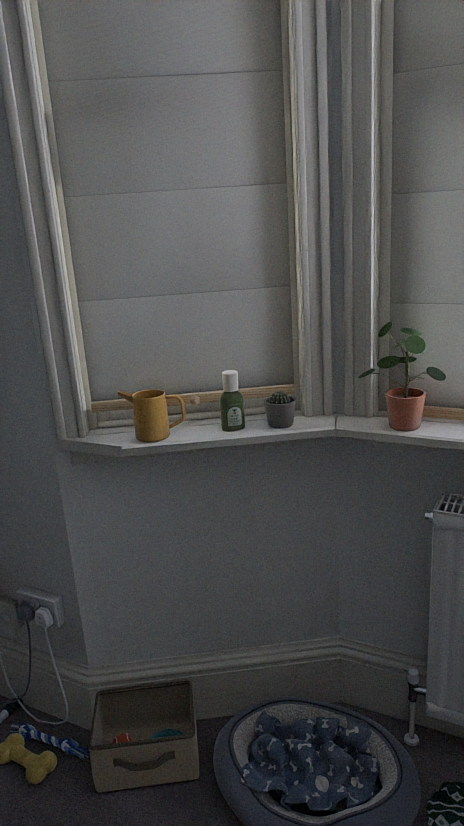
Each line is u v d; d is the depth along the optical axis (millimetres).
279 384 1665
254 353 1633
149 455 1645
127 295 1558
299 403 1710
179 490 1702
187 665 1859
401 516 1688
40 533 1756
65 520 1694
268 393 1652
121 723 1865
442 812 1540
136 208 1499
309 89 1424
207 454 1679
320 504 1758
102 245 1517
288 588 1829
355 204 1483
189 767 1683
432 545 1522
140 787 1697
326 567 1821
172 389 1640
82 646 1824
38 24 1383
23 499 1745
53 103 1416
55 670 1831
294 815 1513
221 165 1491
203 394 1634
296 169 1488
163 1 1379
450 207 1429
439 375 1435
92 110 1428
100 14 1375
